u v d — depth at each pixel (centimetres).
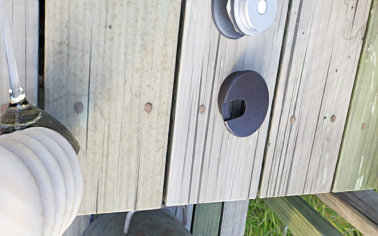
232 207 86.1
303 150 44.0
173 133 36.1
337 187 48.3
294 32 38.9
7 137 6.2
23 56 28.6
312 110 42.9
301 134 43.2
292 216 67.7
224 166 39.6
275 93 40.4
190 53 34.4
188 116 36.1
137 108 33.7
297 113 42.0
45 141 6.7
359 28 42.6
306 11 38.8
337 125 45.3
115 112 32.9
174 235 57.2
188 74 34.9
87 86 31.2
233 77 34.6
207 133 37.5
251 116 36.2
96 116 32.3
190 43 34.1
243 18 30.4
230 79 35.7
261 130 40.4
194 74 35.2
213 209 83.9
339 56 42.4
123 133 33.7
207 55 35.2
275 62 38.8
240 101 38.2
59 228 6.3
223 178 40.0
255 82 35.3
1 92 28.6
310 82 41.6
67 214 6.8
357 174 49.4
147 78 33.3
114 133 33.4
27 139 6.2
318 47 40.8
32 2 27.9
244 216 88.4
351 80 44.3
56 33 29.1
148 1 31.5
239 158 40.2
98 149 33.1
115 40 31.2
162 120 35.1
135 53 32.2
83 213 34.2
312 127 43.6
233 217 87.0
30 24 28.2
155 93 34.0
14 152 5.6
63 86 30.4
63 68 30.0
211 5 33.5
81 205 33.9
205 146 37.9
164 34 32.9
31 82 29.3
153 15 32.0
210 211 83.6
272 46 38.1
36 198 5.1
